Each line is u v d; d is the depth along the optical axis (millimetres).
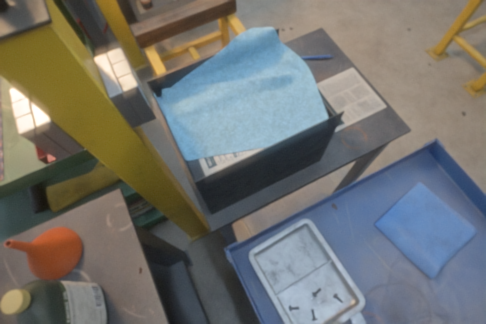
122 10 2259
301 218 705
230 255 632
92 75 451
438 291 632
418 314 615
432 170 743
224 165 582
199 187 543
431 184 728
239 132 609
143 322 618
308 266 657
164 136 1795
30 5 363
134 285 648
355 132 806
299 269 655
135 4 1853
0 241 1054
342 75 885
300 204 1307
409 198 710
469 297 625
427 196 708
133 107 542
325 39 947
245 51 660
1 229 1071
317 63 908
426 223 685
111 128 562
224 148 595
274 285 644
